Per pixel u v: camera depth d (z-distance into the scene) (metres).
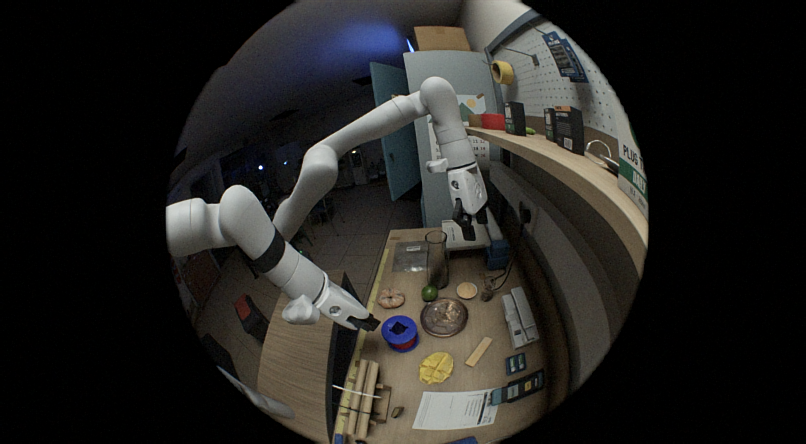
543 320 0.367
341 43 0.899
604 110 0.075
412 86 0.714
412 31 0.895
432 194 0.987
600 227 0.196
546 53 0.149
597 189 0.062
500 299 0.516
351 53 1.204
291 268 0.209
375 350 0.425
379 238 2.489
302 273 0.222
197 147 0.715
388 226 2.730
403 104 0.320
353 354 0.410
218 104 0.501
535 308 0.432
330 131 4.367
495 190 0.930
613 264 0.129
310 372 0.358
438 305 0.543
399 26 0.779
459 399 0.241
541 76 0.242
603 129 0.107
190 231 0.062
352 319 0.270
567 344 0.209
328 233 2.780
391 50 1.336
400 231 0.979
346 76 1.980
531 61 0.240
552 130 0.231
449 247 0.687
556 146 0.198
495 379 0.268
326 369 0.386
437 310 0.526
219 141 1.453
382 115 0.328
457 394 0.259
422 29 0.523
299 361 0.390
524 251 0.598
